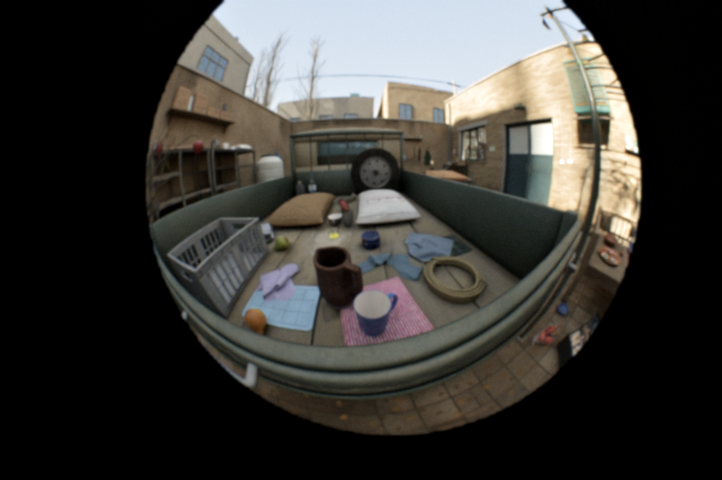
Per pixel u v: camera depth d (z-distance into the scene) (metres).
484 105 3.758
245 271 0.332
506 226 0.461
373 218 0.899
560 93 1.406
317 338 0.224
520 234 0.394
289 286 0.377
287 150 4.232
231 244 0.302
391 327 0.283
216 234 0.412
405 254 0.634
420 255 0.587
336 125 4.829
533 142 2.552
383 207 0.955
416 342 0.069
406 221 1.010
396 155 1.943
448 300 0.364
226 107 1.372
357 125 5.007
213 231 0.356
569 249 0.115
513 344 0.406
